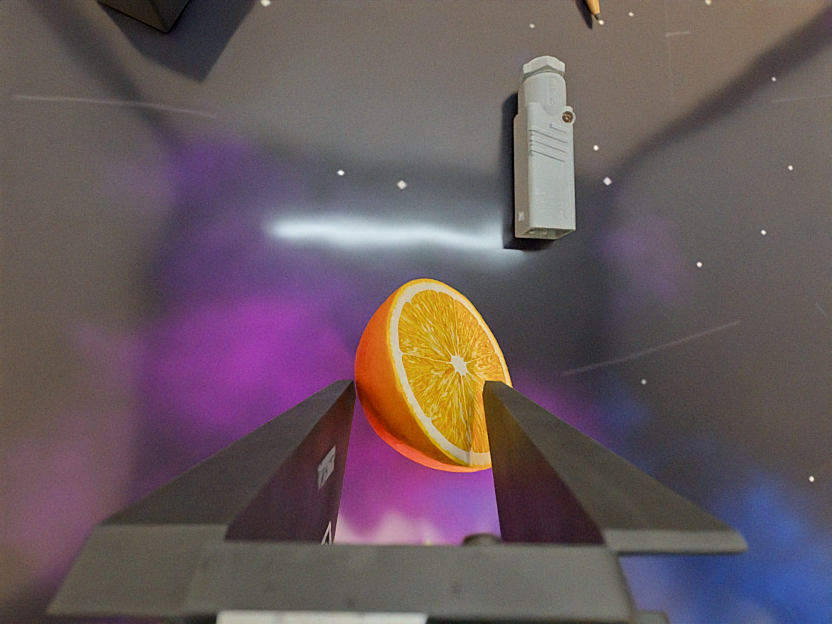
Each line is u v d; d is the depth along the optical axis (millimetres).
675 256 226
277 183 193
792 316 234
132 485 167
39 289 171
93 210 178
